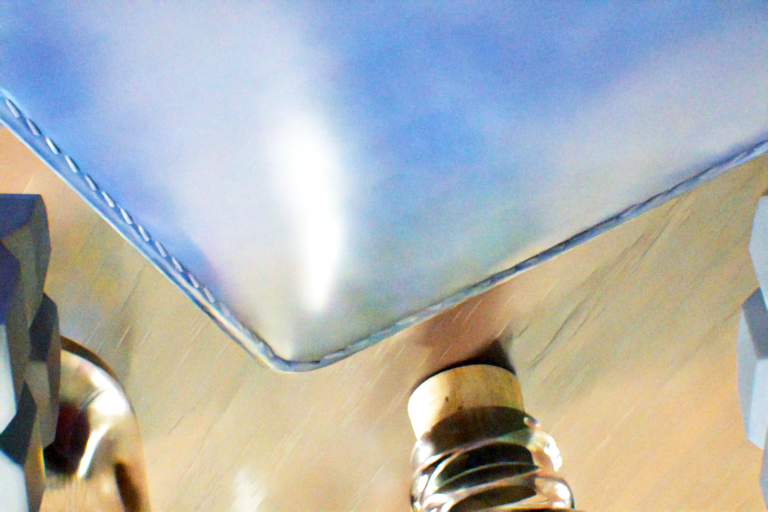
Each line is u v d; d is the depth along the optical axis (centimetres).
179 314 23.5
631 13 18.5
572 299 24.7
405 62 18.4
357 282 20.7
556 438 26.8
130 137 18.6
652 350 25.7
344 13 17.8
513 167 19.8
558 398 26.1
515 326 24.8
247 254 20.1
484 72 18.7
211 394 24.8
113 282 22.9
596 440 27.0
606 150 19.9
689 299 25.1
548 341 25.2
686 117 19.8
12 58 17.7
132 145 18.7
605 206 20.7
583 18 18.4
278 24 17.8
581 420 26.6
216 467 25.9
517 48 18.6
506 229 20.6
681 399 26.6
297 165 19.2
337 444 26.0
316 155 19.1
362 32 18.1
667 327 25.4
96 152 18.7
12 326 11.4
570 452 27.1
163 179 19.1
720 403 26.9
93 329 23.5
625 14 18.5
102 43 17.7
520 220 20.5
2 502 11.9
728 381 26.5
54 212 21.9
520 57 18.7
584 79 19.0
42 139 18.6
